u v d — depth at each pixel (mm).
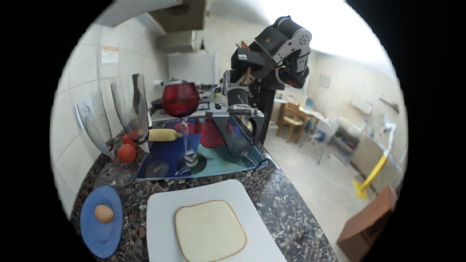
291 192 201
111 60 163
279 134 2343
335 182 1074
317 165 1449
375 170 489
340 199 797
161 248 82
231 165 273
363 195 621
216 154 307
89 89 104
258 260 83
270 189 213
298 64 214
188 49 772
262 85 485
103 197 103
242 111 280
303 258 69
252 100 672
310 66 1900
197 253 85
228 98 262
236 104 246
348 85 1174
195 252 86
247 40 1413
